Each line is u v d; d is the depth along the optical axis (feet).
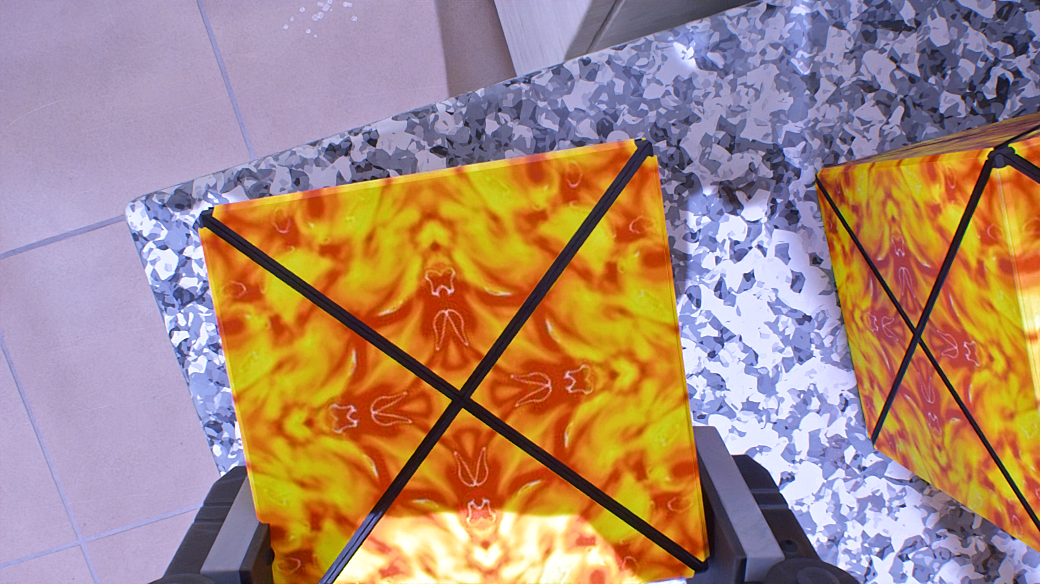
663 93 0.552
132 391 3.505
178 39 3.328
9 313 3.458
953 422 0.450
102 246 3.428
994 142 0.386
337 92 3.361
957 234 0.400
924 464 0.500
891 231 0.465
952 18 0.549
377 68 3.351
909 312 0.468
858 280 0.527
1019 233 0.356
